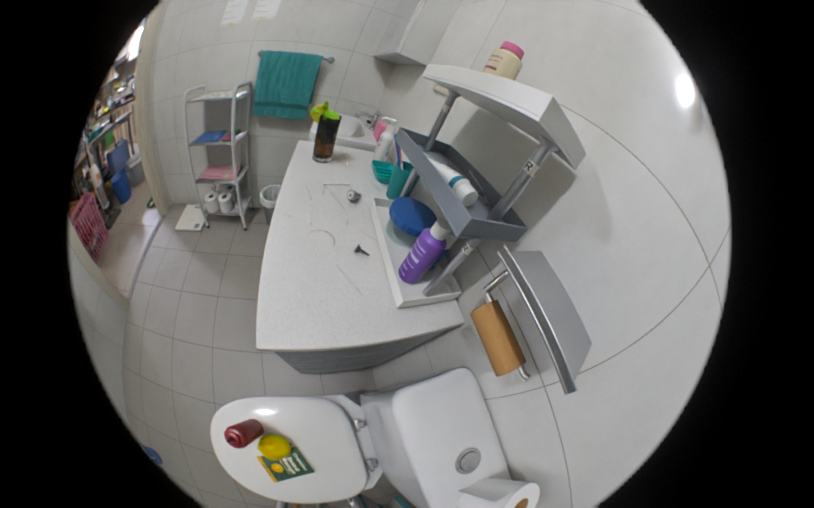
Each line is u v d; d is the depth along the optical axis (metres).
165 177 0.673
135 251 0.433
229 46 0.398
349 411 0.417
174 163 0.667
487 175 0.335
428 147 0.360
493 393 0.261
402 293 0.329
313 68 0.684
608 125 0.120
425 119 0.538
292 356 0.272
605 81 0.098
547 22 0.132
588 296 0.160
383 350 0.388
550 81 0.185
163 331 0.388
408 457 0.168
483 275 0.336
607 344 0.116
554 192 0.217
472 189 0.227
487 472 0.138
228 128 0.763
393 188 0.507
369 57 0.775
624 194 0.118
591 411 0.091
